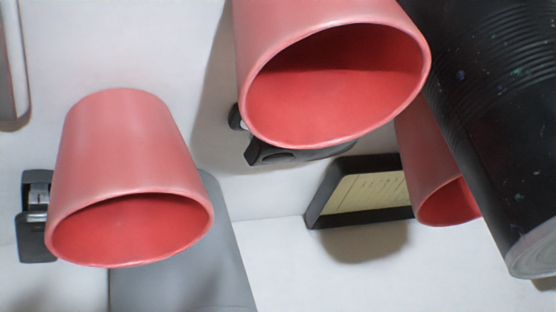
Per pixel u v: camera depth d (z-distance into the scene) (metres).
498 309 0.658
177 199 0.436
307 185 0.600
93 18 0.352
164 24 0.370
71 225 0.405
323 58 0.380
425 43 0.300
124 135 0.373
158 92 0.422
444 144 0.463
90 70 0.387
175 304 0.428
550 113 0.291
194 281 0.441
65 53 0.369
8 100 0.354
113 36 0.368
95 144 0.369
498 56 0.316
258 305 0.583
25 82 0.355
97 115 0.386
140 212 0.443
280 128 0.346
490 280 0.678
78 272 0.553
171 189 0.355
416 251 0.673
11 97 0.353
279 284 0.602
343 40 0.377
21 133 0.421
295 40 0.272
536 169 0.286
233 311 0.438
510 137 0.299
